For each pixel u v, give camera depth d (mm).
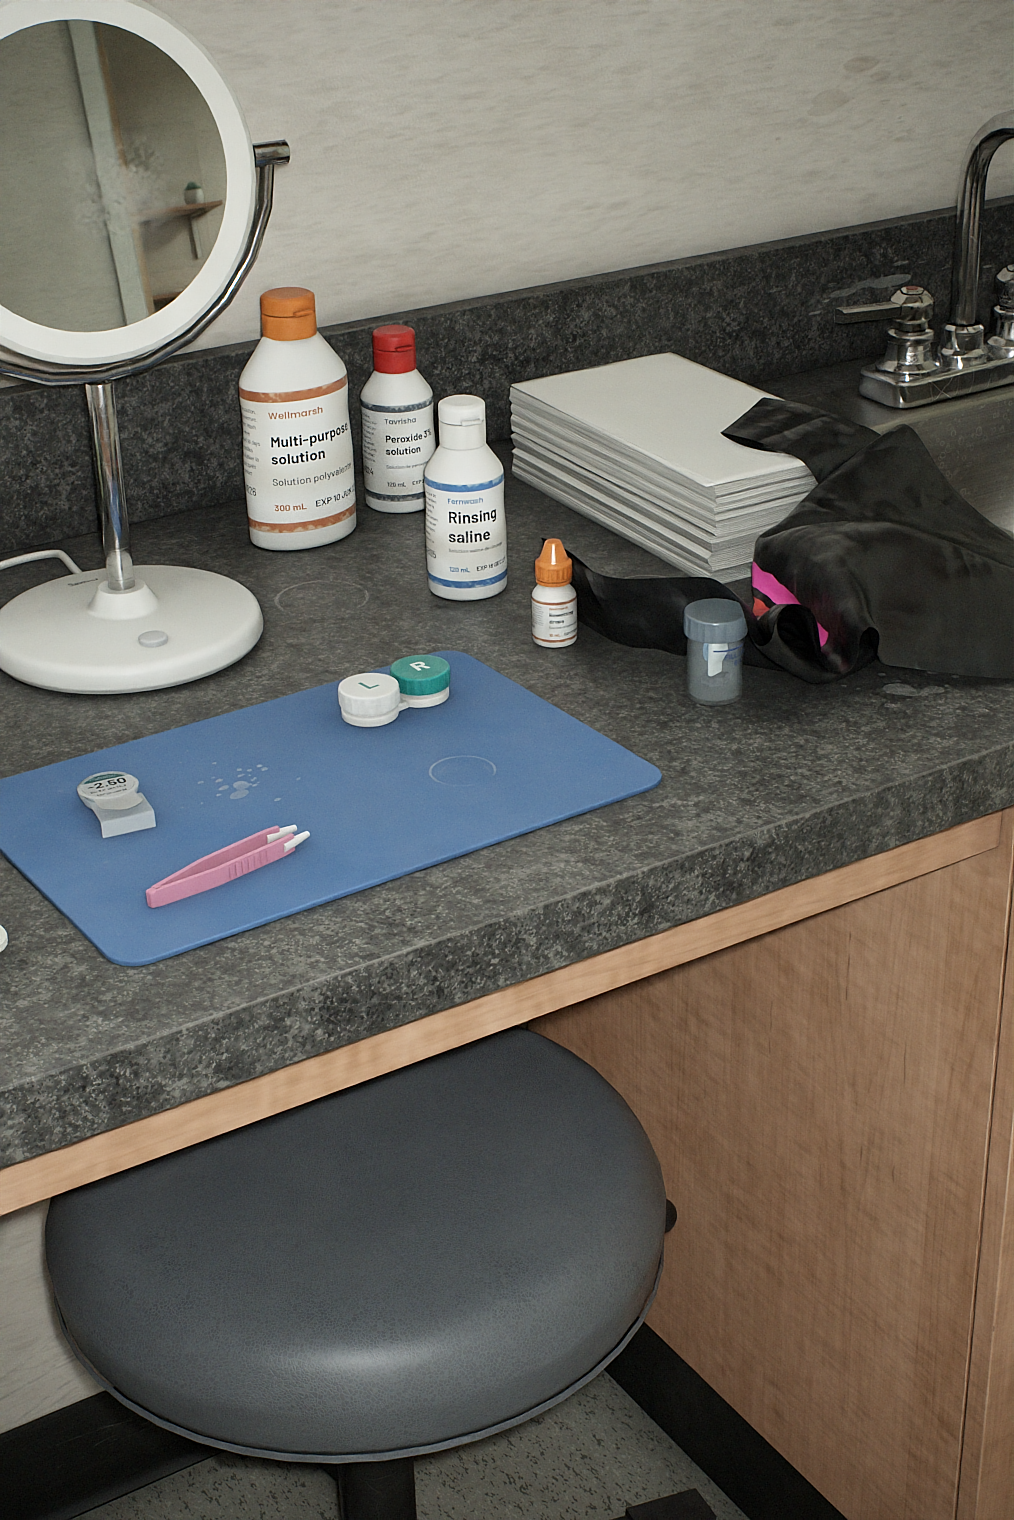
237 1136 1365
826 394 1649
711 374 1494
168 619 1260
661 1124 1689
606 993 1709
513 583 1349
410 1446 1228
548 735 1158
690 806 1092
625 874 1035
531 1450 1814
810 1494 1651
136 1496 1780
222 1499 1775
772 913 1188
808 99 1639
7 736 1179
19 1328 1677
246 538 1426
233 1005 944
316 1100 1396
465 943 997
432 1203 1302
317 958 976
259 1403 1211
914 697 1195
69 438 1407
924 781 1120
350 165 1462
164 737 1167
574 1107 1387
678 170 1601
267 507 1390
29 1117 907
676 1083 1653
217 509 1475
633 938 1052
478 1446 1819
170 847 1061
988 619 1216
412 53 1456
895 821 1119
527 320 1557
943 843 1241
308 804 1097
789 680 1217
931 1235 1426
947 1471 1481
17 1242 1646
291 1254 1265
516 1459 1806
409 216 1499
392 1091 1403
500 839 1063
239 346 1456
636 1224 1309
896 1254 1465
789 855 1087
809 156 1659
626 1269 1288
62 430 1402
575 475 1445
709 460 1341
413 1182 1320
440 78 1473
